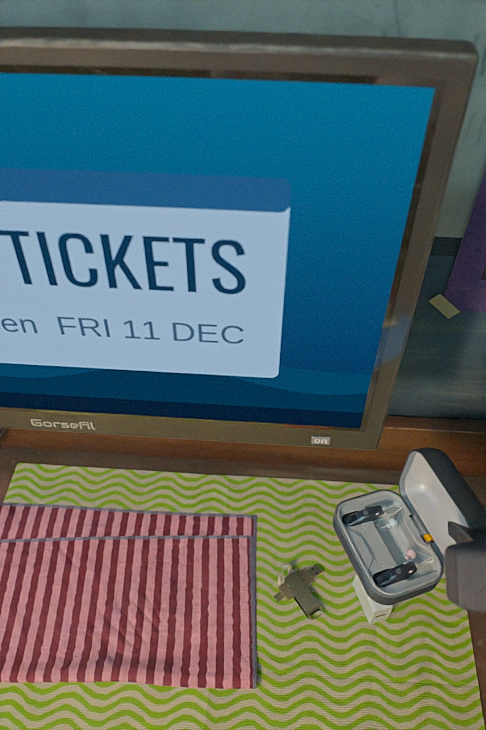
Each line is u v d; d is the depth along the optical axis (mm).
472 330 691
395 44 321
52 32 330
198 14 480
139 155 367
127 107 346
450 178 564
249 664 672
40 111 351
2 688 659
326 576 747
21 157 372
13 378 516
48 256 424
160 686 663
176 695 657
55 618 708
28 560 755
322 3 468
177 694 658
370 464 839
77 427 559
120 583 737
